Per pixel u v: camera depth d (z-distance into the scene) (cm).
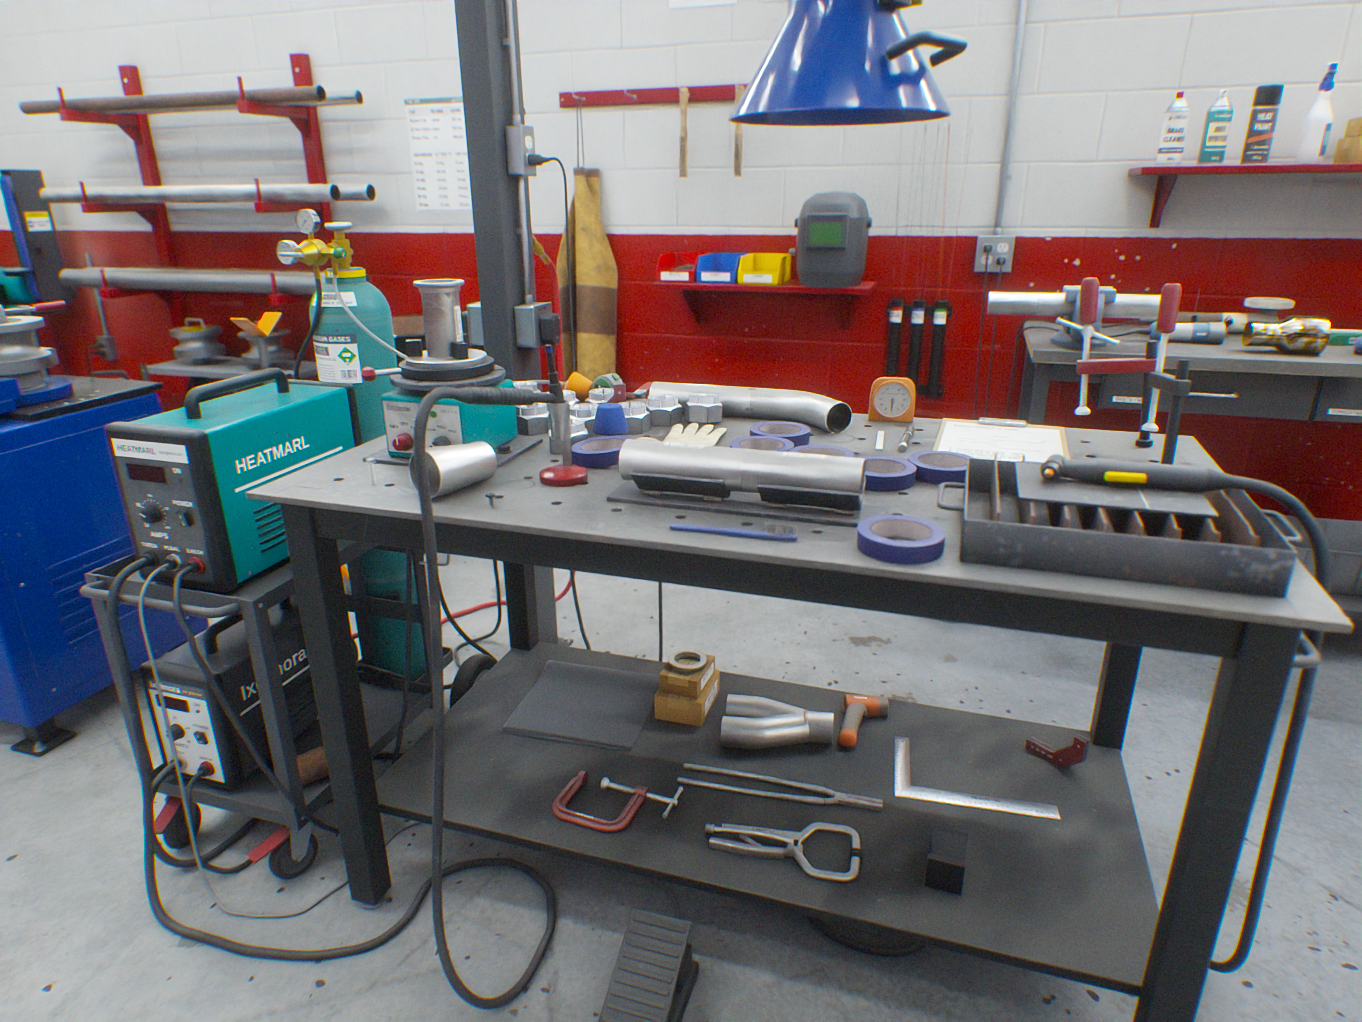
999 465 131.5
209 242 391.1
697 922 167.0
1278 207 262.4
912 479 137.1
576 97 309.8
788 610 290.5
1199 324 247.0
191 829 169.6
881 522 116.8
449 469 132.0
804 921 167.0
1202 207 268.4
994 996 151.1
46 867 182.1
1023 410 299.4
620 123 315.7
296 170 364.6
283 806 169.8
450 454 133.2
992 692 242.2
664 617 286.5
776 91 110.6
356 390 196.7
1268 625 99.2
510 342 221.6
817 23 109.8
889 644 268.2
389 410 149.1
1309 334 226.2
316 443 178.6
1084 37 263.3
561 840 156.8
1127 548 103.0
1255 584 99.9
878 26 109.1
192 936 163.5
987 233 289.9
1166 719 229.2
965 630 276.3
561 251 324.5
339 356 193.6
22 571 206.5
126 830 192.5
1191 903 113.9
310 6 338.1
